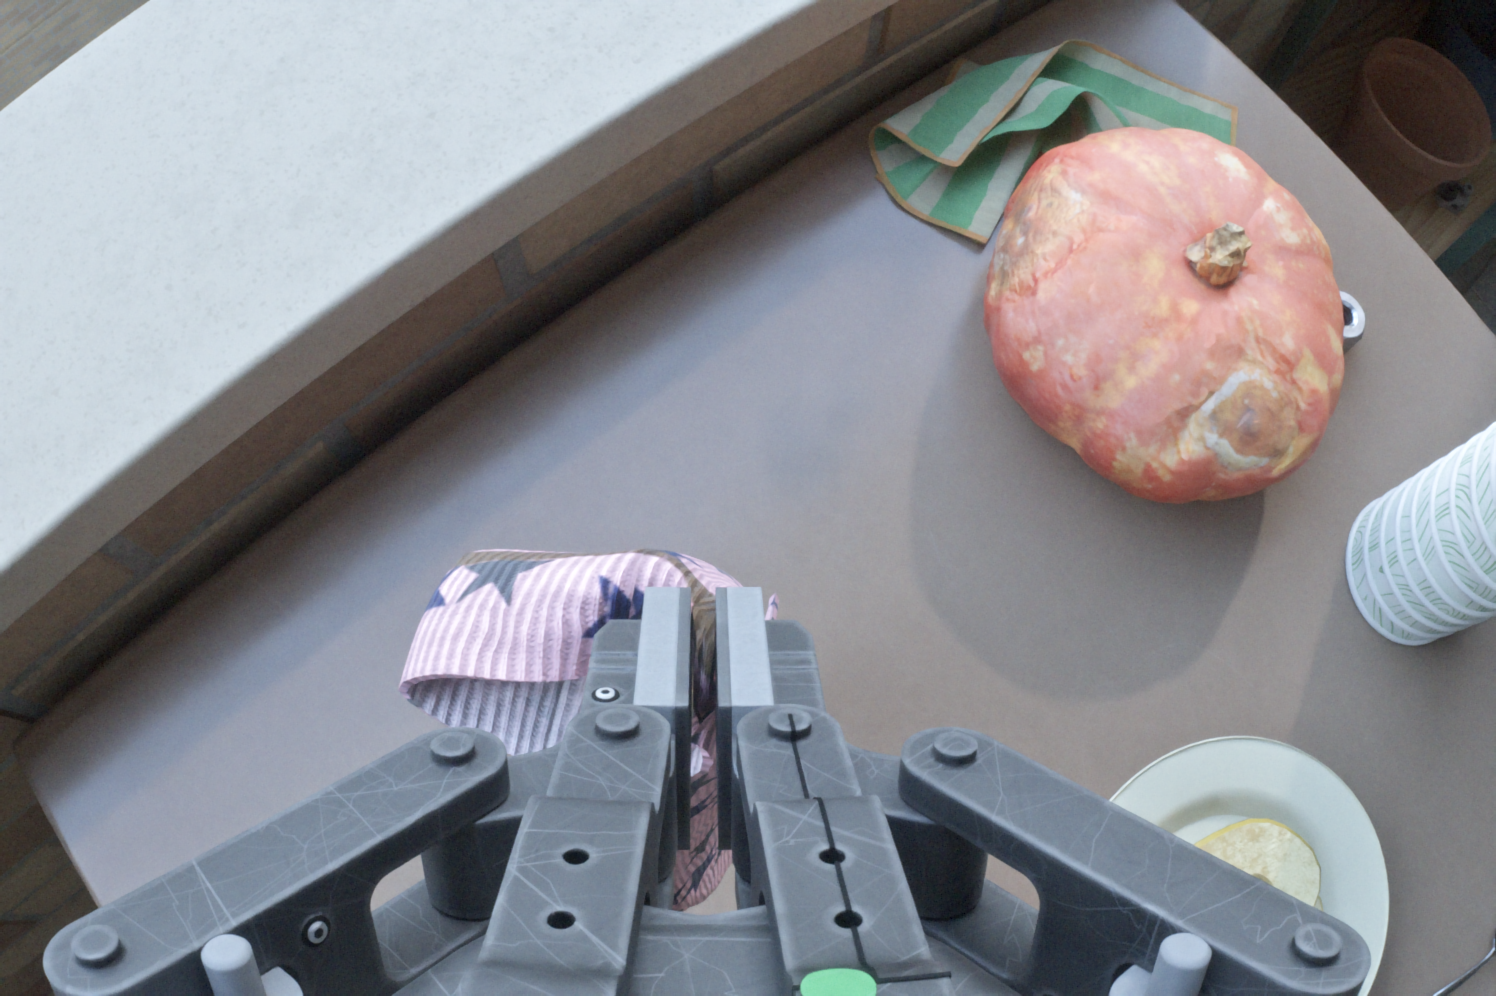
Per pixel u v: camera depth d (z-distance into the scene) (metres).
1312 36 1.101
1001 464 0.539
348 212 0.436
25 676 0.492
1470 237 1.063
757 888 0.111
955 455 0.540
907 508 0.531
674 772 0.134
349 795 0.117
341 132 0.448
